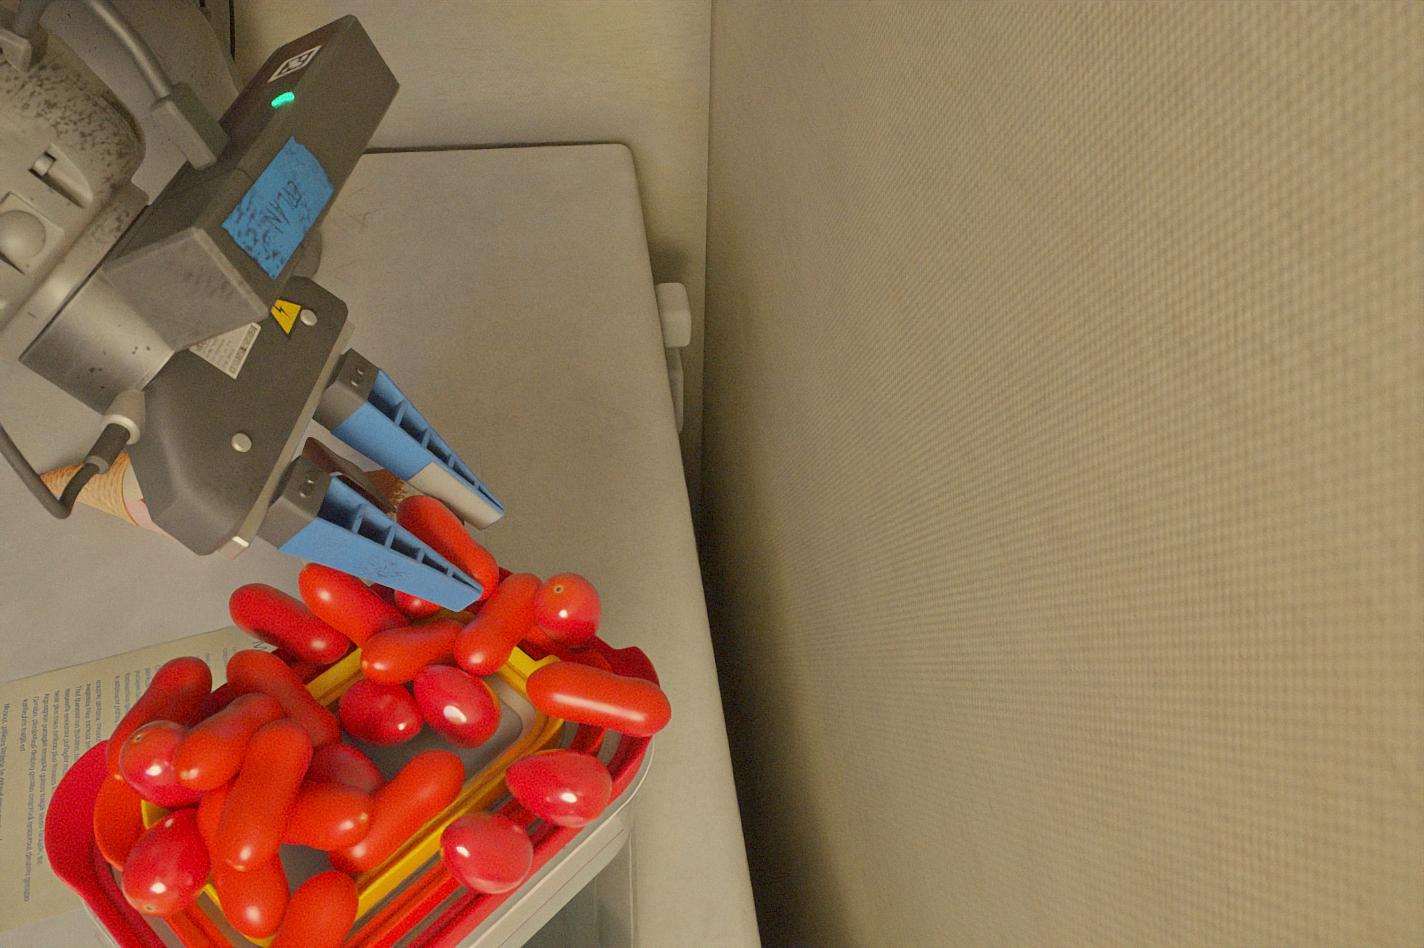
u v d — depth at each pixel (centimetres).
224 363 35.4
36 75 30.4
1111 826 33.6
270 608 40.1
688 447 140.2
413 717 37.8
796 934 93.5
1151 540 30.0
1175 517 28.7
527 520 73.1
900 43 48.6
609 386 82.8
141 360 33.2
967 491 44.2
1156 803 30.8
